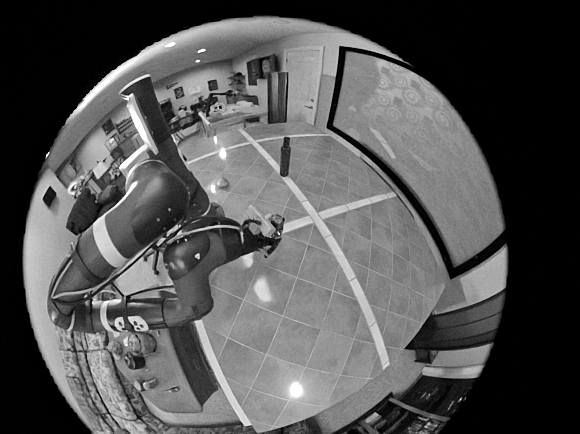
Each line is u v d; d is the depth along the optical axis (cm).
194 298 29.4
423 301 45.0
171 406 60.6
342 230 59.1
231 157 81.0
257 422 32.8
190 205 44.2
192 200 43.2
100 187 196.6
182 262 25.4
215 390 98.9
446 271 70.2
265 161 77.6
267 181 70.4
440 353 66.5
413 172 75.4
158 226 22.1
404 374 92.2
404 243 56.6
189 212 46.2
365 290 49.6
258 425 32.1
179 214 25.2
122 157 275.0
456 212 44.4
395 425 37.0
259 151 82.6
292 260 54.8
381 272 51.8
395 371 97.2
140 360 69.1
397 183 99.0
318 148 85.1
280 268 53.8
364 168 78.2
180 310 30.2
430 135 33.0
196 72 163.4
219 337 45.5
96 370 58.2
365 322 45.2
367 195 67.7
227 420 90.3
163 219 22.2
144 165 21.6
